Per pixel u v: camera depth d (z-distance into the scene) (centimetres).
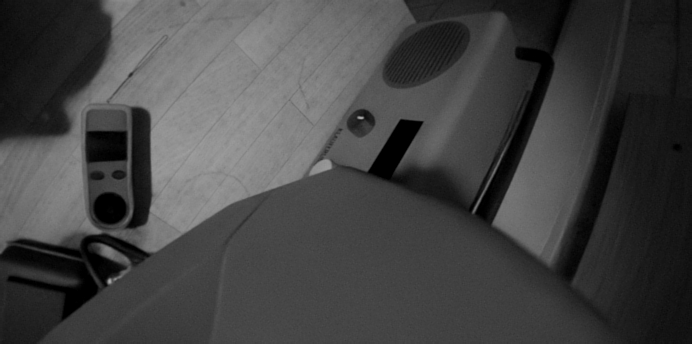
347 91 36.6
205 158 28.7
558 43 42.3
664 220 21.4
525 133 24.0
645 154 25.8
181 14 24.7
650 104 27.9
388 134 28.4
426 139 25.0
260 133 31.5
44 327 17.7
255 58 29.6
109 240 23.8
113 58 22.3
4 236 18.8
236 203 6.3
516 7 62.3
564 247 29.1
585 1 43.3
